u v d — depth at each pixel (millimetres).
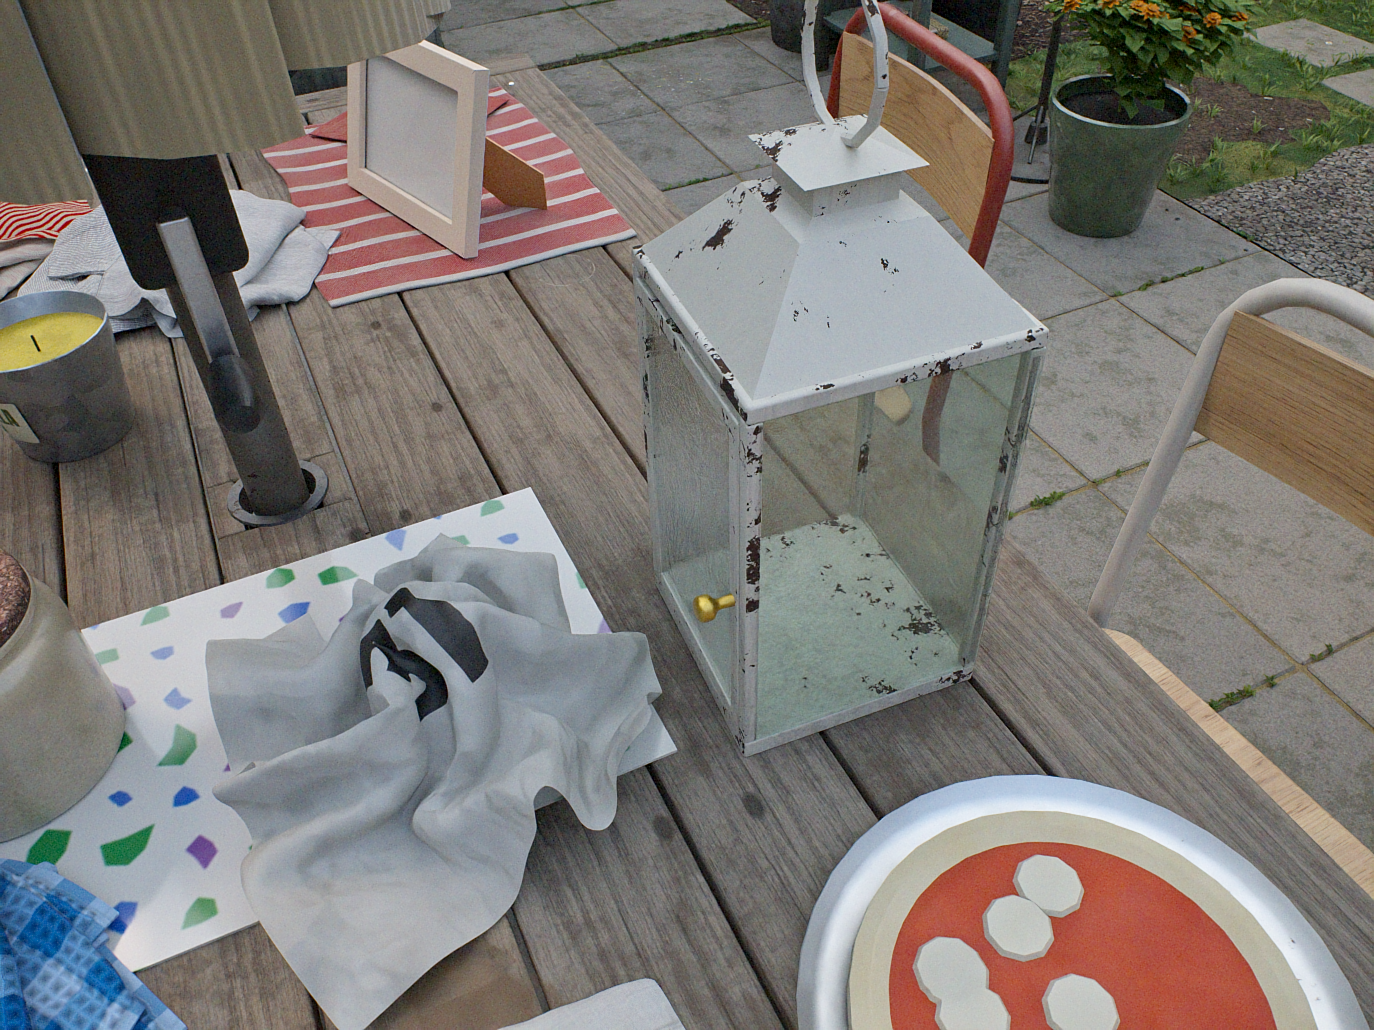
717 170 2834
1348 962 532
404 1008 527
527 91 1357
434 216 1062
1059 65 3273
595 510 787
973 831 570
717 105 3141
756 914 559
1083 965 518
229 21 466
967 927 534
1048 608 706
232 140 492
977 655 679
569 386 899
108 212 618
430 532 771
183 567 755
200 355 705
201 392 906
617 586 731
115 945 553
